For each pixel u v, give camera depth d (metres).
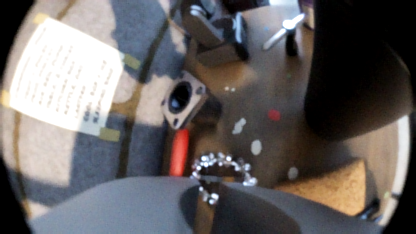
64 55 0.091
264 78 0.172
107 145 0.171
